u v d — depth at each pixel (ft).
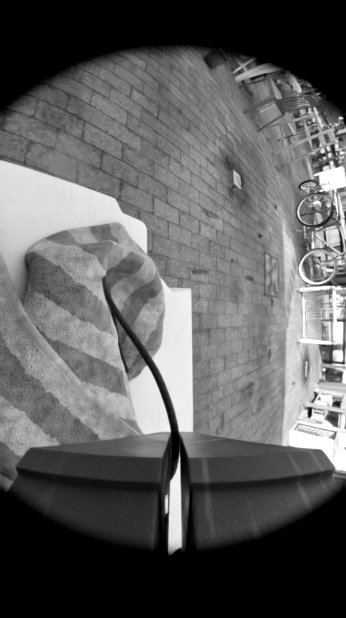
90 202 0.813
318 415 13.159
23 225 0.644
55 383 0.566
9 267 0.615
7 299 0.554
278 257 10.230
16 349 0.501
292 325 11.591
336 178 19.968
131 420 0.713
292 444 10.989
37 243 0.657
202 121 6.014
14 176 0.620
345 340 21.658
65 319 0.583
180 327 1.162
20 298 0.599
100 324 0.670
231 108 7.579
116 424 0.652
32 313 0.547
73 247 0.610
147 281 0.859
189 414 1.190
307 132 9.925
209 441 0.208
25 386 0.505
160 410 1.035
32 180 0.660
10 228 0.616
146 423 0.970
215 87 6.807
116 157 3.838
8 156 2.565
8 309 0.545
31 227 0.661
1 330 0.515
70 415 0.593
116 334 0.773
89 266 0.600
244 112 8.365
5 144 2.518
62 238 0.704
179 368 1.144
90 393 0.646
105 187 3.670
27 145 2.744
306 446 10.494
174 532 1.065
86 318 0.630
